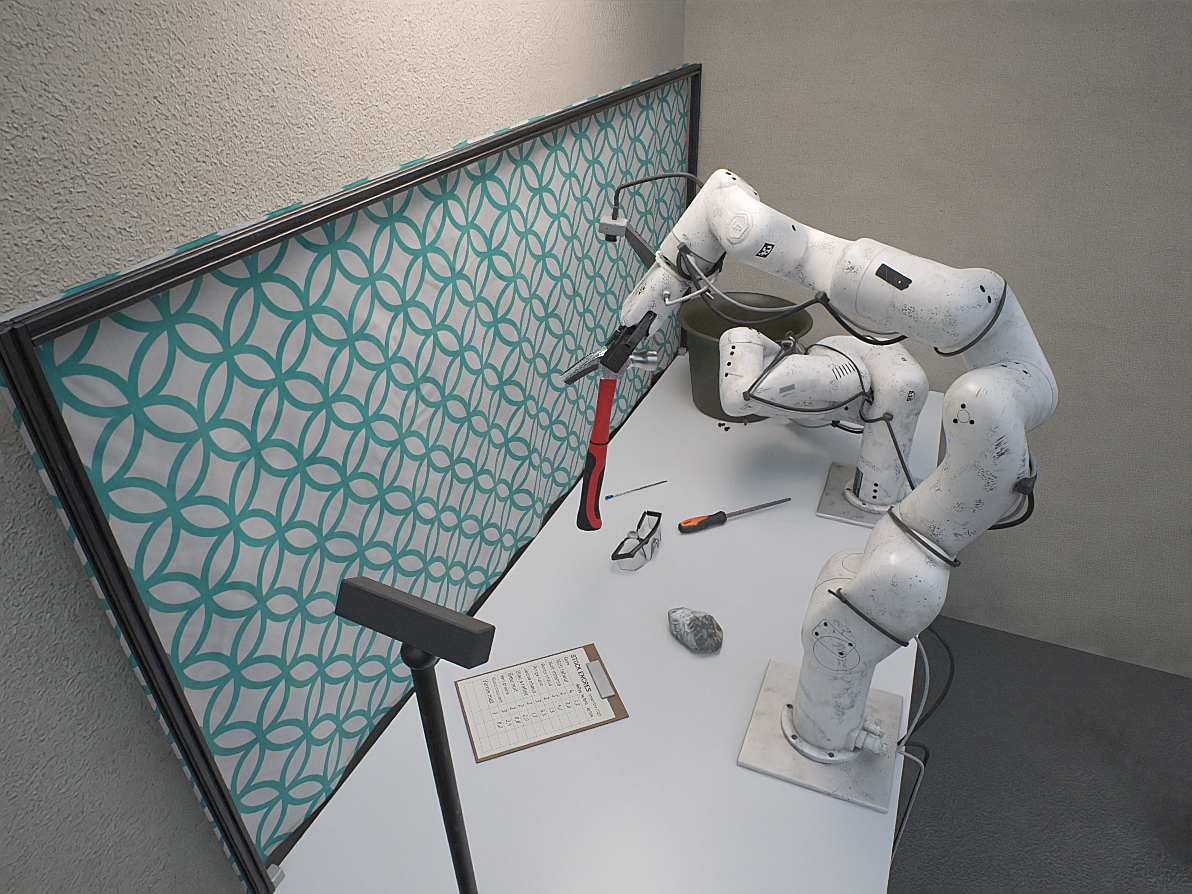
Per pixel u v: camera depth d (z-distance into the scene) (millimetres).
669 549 1502
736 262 2116
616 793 1062
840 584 940
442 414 1156
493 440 1326
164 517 734
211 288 733
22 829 703
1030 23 1589
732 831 1011
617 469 1740
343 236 879
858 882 949
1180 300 1725
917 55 1703
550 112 1352
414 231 1003
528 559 1484
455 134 1111
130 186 680
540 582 1429
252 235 723
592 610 1365
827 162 1894
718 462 1757
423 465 1131
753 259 964
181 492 744
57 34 595
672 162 1885
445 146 1095
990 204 1792
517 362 1330
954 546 860
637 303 1062
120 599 667
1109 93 1593
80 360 625
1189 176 1605
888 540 865
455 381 1168
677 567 1457
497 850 995
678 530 1551
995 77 1663
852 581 864
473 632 533
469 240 1130
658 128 1762
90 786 764
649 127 1686
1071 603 2207
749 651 1277
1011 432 758
